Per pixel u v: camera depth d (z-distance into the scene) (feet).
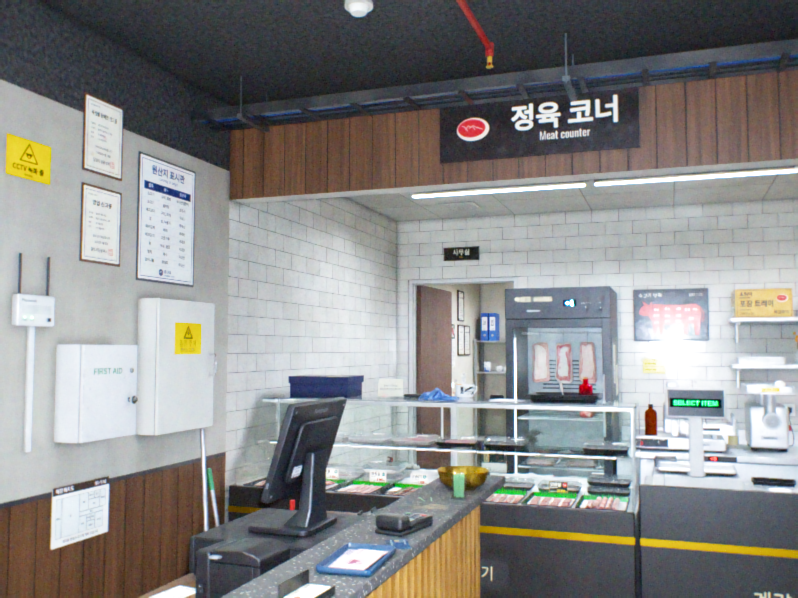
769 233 18.118
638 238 19.098
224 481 12.848
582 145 11.171
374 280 19.555
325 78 11.913
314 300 16.236
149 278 11.088
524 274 19.991
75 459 9.660
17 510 8.792
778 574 10.050
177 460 11.644
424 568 7.102
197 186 12.285
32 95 9.125
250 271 13.784
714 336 18.379
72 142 9.723
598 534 10.829
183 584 6.702
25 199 8.993
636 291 18.995
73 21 9.782
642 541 10.621
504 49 10.751
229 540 6.555
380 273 19.970
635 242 19.116
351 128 12.487
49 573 9.222
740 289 17.426
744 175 15.622
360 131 12.431
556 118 11.322
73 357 9.303
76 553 9.644
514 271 20.083
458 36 10.305
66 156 9.621
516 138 11.503
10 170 8.783
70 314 9.630
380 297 19.934
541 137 11.379
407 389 20.861
